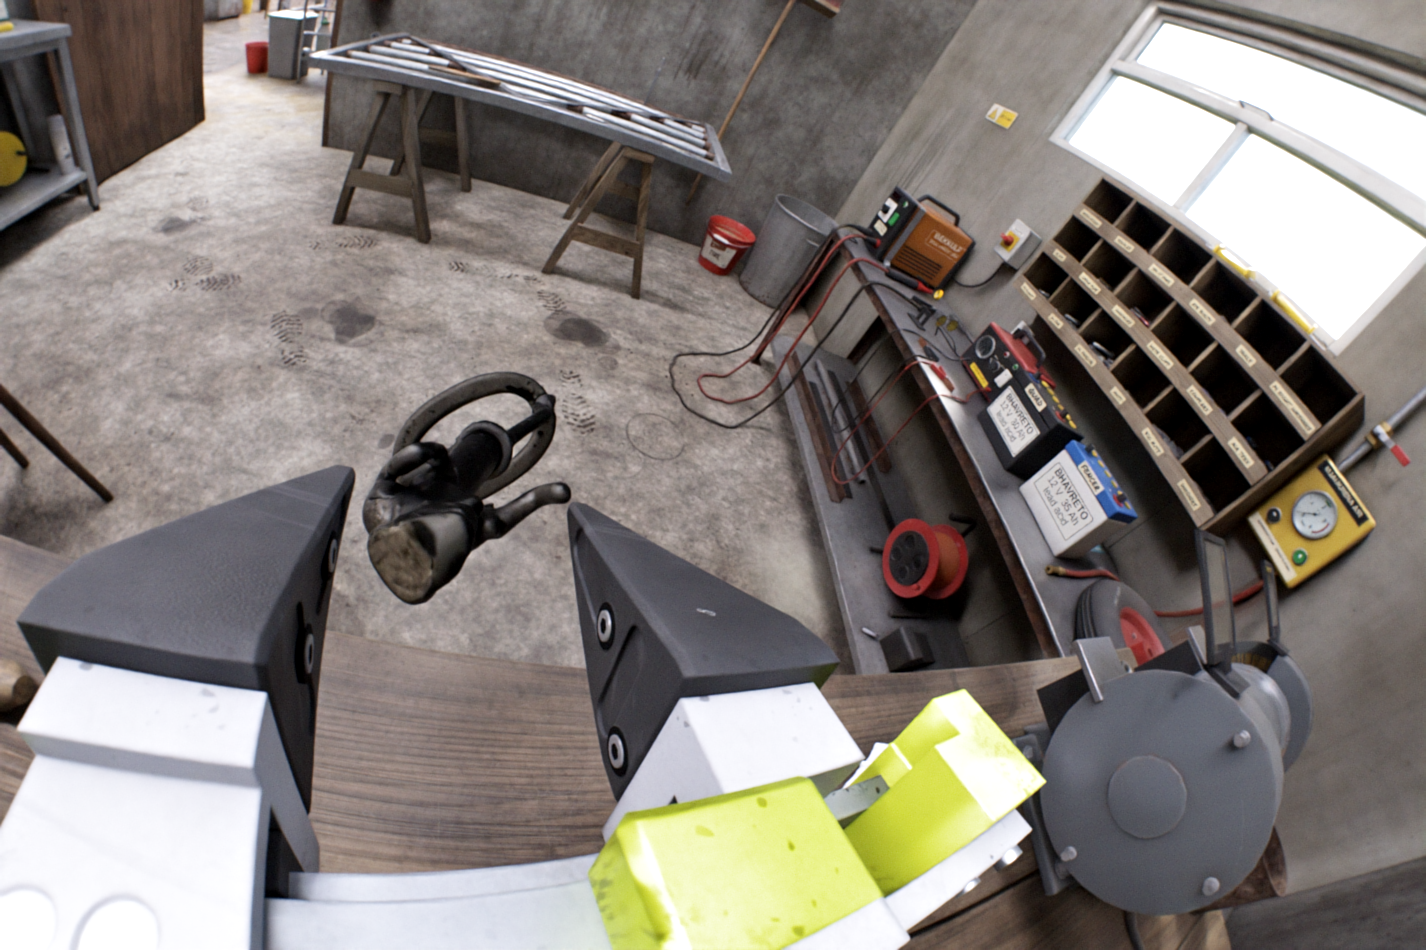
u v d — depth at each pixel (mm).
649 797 60
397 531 65
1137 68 1163
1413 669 425
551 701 282
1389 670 469
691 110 2337
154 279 1070
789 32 2048
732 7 1925
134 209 1143
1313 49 606
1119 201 1180
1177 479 883
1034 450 1084
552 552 1312
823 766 56
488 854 208
